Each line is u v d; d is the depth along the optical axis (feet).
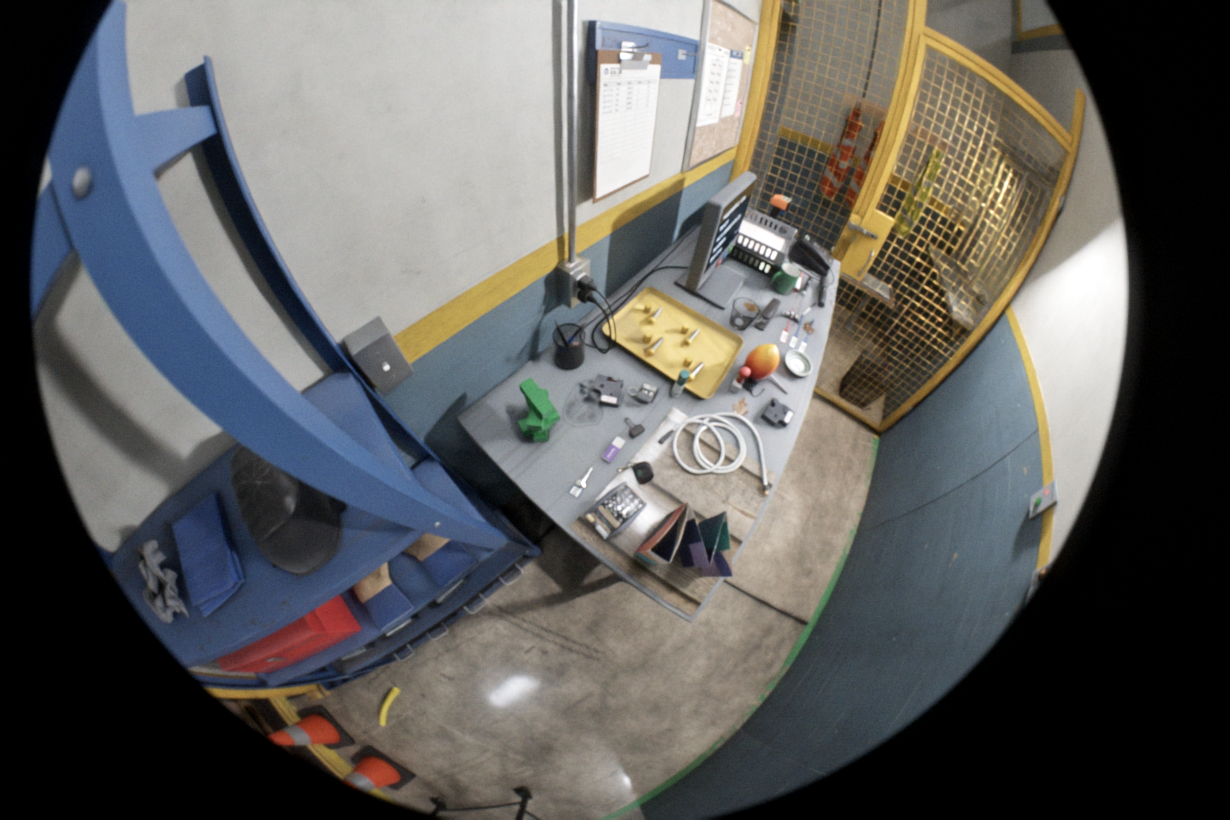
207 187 0.585
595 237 2.667
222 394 0.255
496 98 1.379
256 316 0.919
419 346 1.753
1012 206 2.028
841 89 5.041
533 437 2.165
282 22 0.522
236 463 0.664
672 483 1.958
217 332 0.251
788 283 3.304
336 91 0.832
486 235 1.779
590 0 1.396
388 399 1.718
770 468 1.968
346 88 0.855
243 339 0.328
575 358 2.791
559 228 2.252
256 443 0.315
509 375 2.659
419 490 0.864
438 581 1.450
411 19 0.875
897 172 4.964
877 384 4.647
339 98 0.855
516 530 3.756
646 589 1.414
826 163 6.286
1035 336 1.140
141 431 0.400
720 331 2.995
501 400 2.470
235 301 0.819
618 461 2.108
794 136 6.552
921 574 1.259
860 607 1.774
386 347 1.401
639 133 2.215
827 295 3.437
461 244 1.671
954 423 2.414
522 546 2.288
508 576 3.225
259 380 0.320
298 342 1.128
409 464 2.130
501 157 1.591
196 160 0.509
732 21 2.541
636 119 2.103
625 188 2.657
